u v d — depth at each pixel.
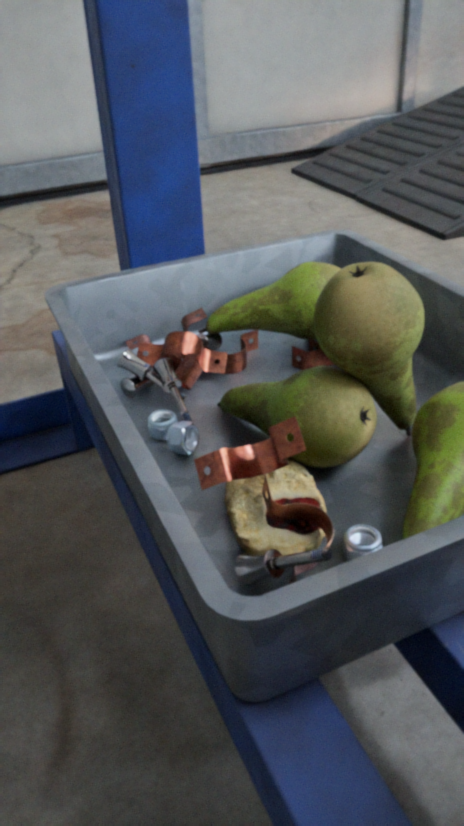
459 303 0.460
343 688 0.436
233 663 0.265
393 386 0.389
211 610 0.239
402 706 0.423
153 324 0.546
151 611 0.498
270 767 0.256
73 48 1.364
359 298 0.345
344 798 0.245
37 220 1.359
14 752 0.407
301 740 0.265
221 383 0.499
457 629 0.307
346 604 0.264
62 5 1.316
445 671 0.304
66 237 1.256
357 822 0.237
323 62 1.605
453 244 1.133
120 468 0.409
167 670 0.454
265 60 1.544
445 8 1.664
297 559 0.303
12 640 0.480
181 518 0.278
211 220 1.302
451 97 1.637
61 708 0.432
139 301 0.530
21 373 0.816
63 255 1.171
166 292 0.536
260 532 0.339
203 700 0.433
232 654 0.262
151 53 0.514
